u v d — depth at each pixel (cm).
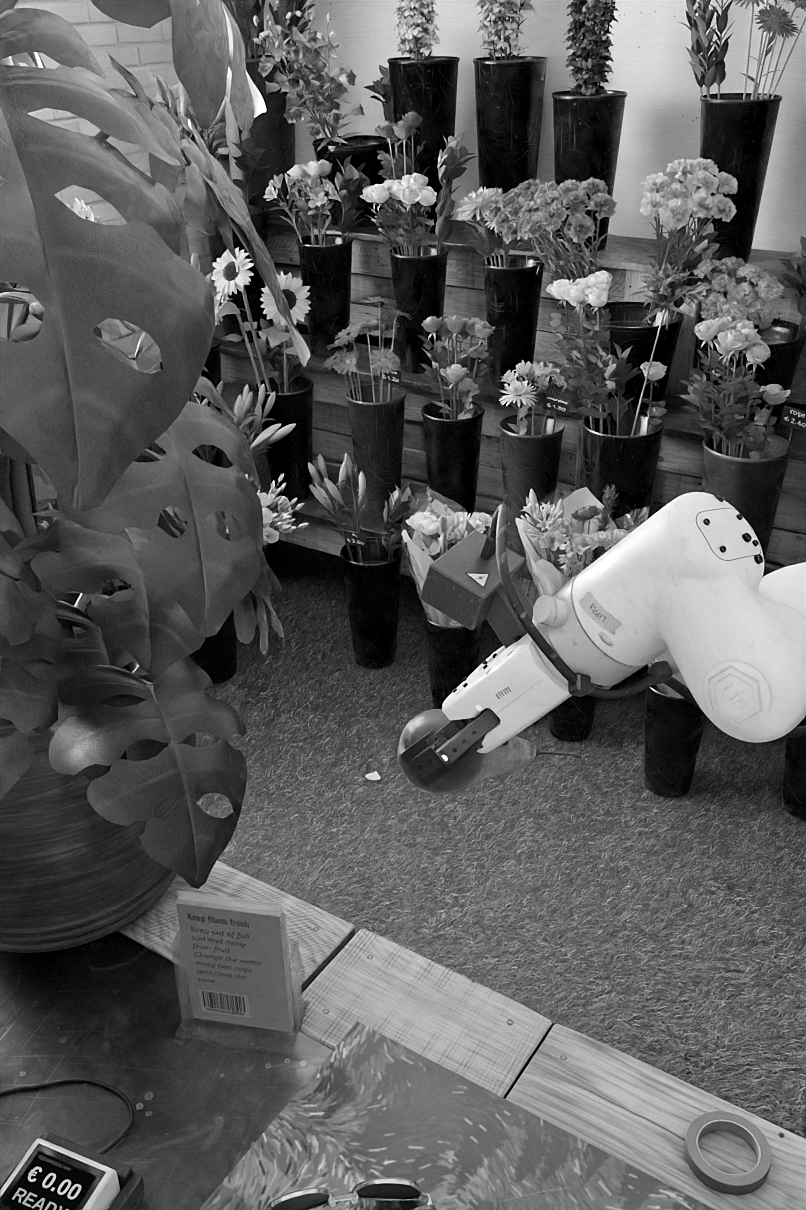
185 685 99.5
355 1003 111.1
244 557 82.1
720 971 231.8
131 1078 104.1
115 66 97.6
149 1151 97.5
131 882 113.6
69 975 115.1
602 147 313.2
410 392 348.0
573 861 260.4
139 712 94.5
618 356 288.1
